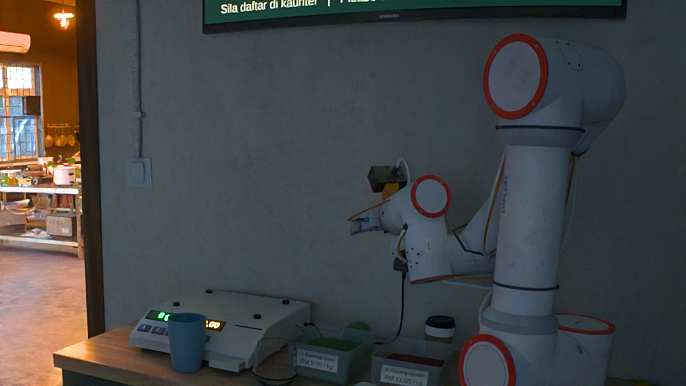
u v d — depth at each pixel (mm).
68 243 7667
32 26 11151
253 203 1777
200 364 1456
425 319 1604
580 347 980
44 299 5874
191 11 1715
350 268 1677
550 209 885
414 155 1510
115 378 1502
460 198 1479
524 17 1240
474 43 1365
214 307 1638
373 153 1562
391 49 1468
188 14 1722
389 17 1385
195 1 1700
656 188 1244
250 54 1661
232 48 1683
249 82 1685
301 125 1642
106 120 1965
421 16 1347
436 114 1456
